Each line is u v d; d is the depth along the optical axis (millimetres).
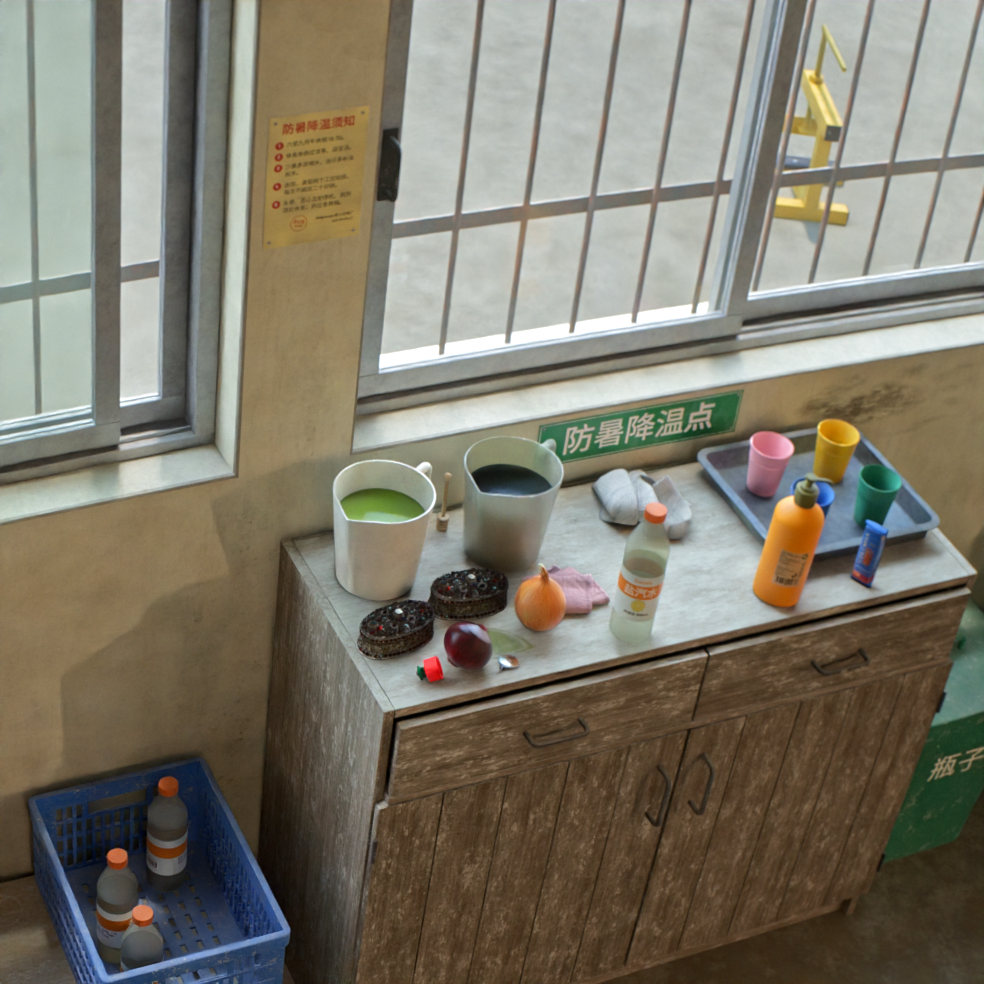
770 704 3244
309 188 2787
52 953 3439
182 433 3149
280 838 3592
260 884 3290
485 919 3378
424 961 3402
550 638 3081
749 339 3395
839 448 3308
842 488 3367
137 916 3183
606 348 3310
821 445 3330
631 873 3435
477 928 3393
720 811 3401
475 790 3128
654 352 3349
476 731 3030
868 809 3566
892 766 3498
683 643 3087
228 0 2630
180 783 3502
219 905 3513
